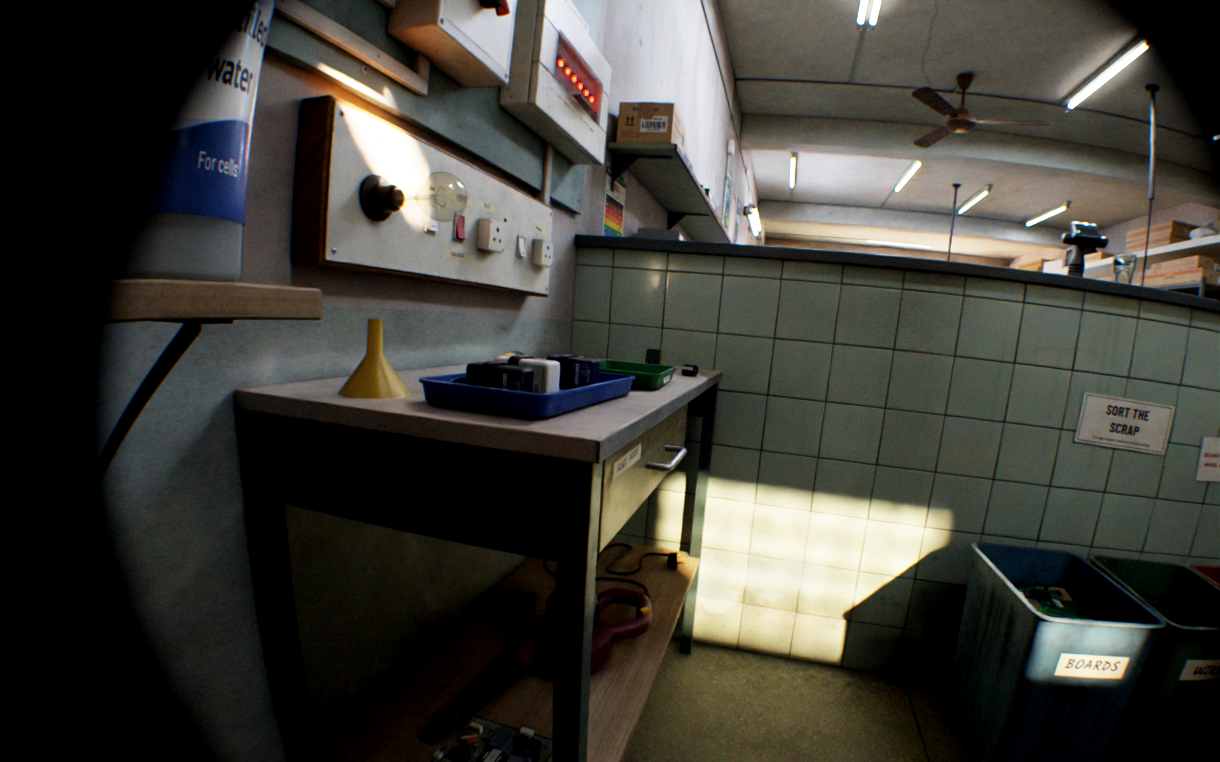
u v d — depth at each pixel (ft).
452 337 3.067
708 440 4.534
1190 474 4.007
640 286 4.651
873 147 14.536
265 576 1.857
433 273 2.562
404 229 2.309
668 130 4.998
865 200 23.113
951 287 4.182
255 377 1.830
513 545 1.627
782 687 4.501
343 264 2.002
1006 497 4.345
